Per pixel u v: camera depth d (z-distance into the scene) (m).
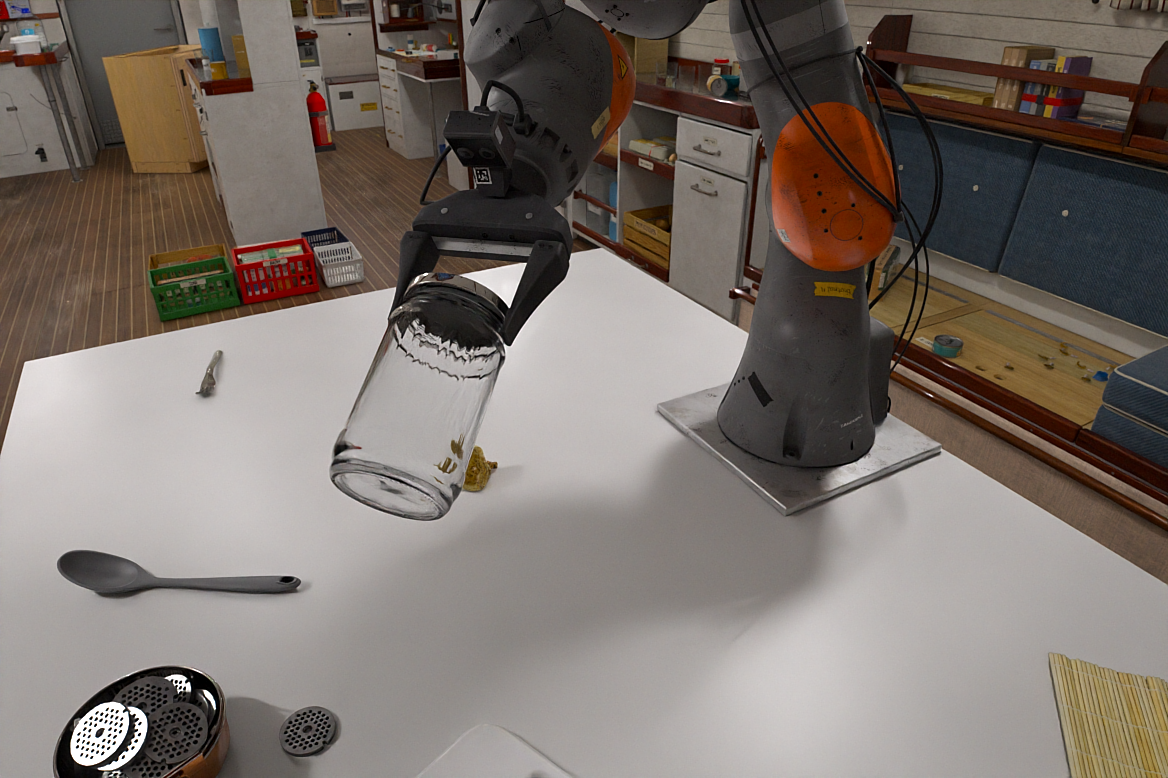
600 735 0.712
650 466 1.095
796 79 0.855
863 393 1.067
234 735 0.711
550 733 0.714
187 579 0.882
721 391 1.255
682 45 3.844
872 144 0.861
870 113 0.869
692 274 3.305
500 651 0.802
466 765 0.669
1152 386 1.673
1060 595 0.859
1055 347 2.280
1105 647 0.790
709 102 2.896
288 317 1.569
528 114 0.598
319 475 1.081
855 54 0.871
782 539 0.953
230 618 0.842
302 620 0.840
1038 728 0.706
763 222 2.774
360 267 3.716
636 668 0.781
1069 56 2.114
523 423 1.199
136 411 1.241
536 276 0.556
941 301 2.594
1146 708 0.712
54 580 0.892
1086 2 2.123
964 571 0.897
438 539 0.959
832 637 0.813
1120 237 2.133
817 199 0.872
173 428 1.194
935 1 2.551
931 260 2.784
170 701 0.657
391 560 0.926
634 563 0.919
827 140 0.855
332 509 1.013
